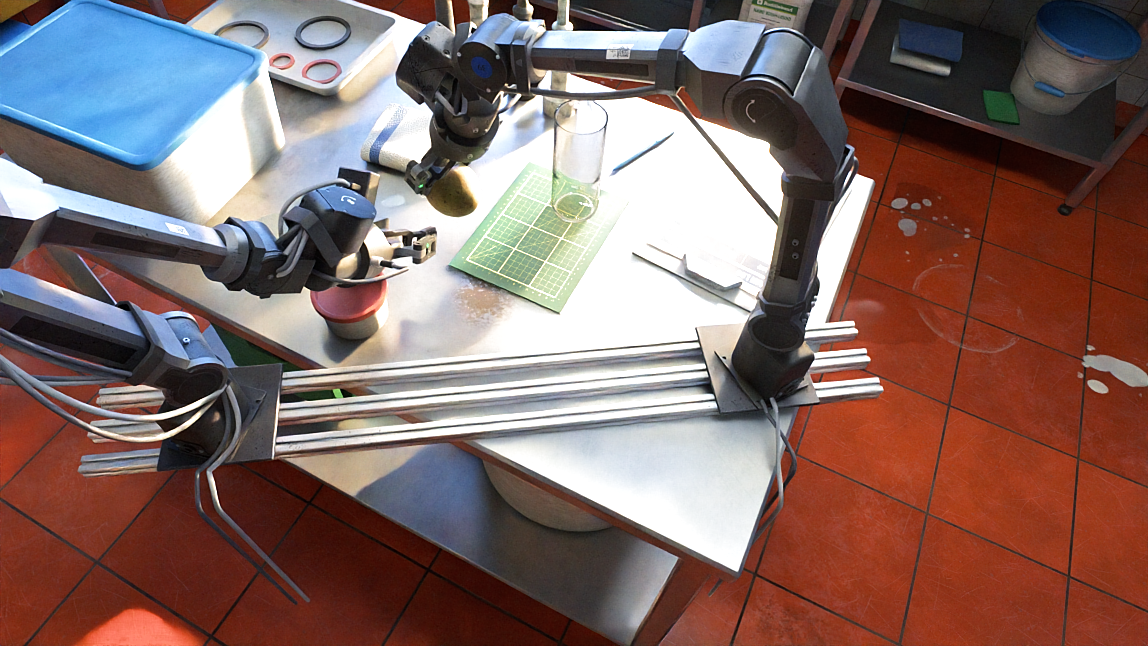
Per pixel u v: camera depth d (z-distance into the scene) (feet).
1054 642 5.118
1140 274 7.207
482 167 3.730
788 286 2.436
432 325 3.143
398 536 5.402
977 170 8.019
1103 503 5.754
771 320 2.541
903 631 5.131
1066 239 7.452
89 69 3.281
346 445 2.731
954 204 7.689
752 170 3.766
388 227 3.220
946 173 7.970
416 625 5.040
